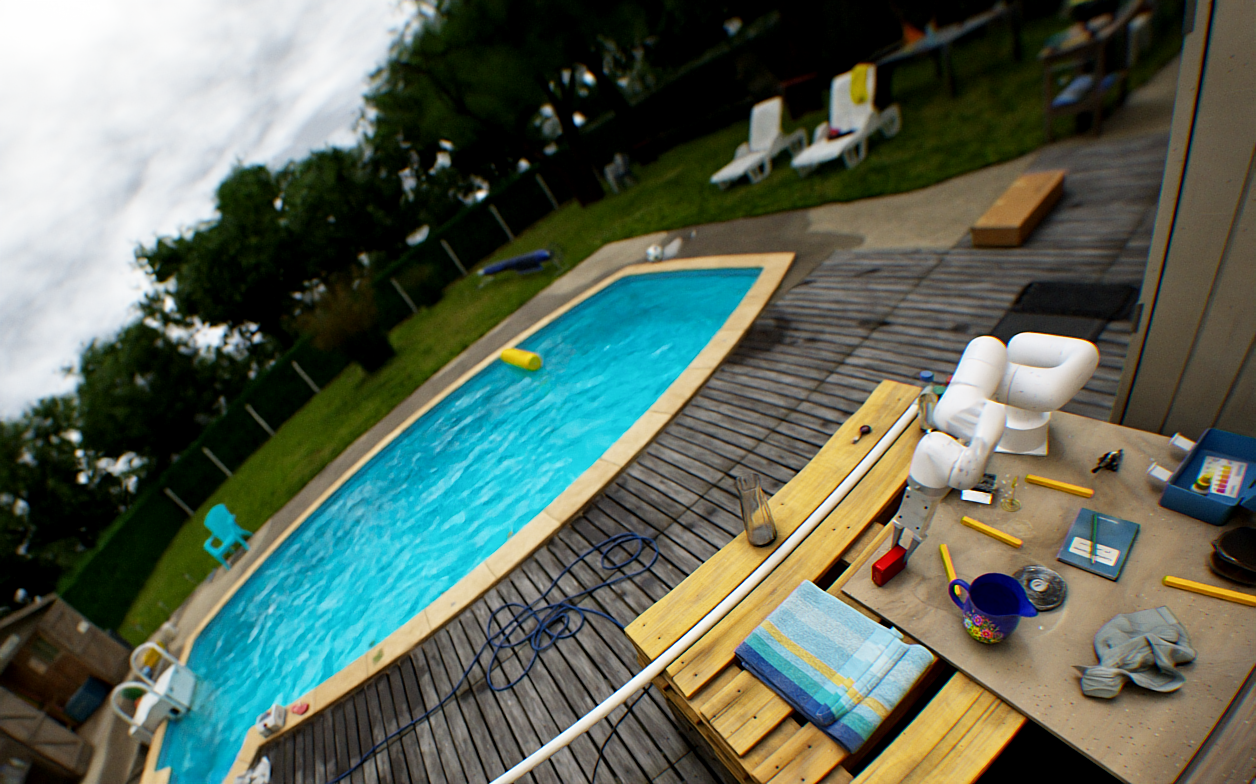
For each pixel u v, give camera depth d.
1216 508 0.350
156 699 4.599
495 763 1.957
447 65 9.884
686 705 1.073
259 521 8.298
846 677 0.719
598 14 6.701
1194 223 0.319
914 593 0.724
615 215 8.845
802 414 2.140
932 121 3.274
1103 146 1.519
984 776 0.811
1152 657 0.353
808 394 2.196
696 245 4.787
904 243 2.398
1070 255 1.390
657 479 2.571
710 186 6.320
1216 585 0.333
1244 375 0.341
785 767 0.717
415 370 8.842
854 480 0.988
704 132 11.191
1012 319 1.484
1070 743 0.402
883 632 0.717
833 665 0.751
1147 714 0.341
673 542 2.212
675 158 10.525
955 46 4.424
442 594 3.290
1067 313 1.261
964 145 2.546
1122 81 1.457
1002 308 1.563
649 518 2.409
